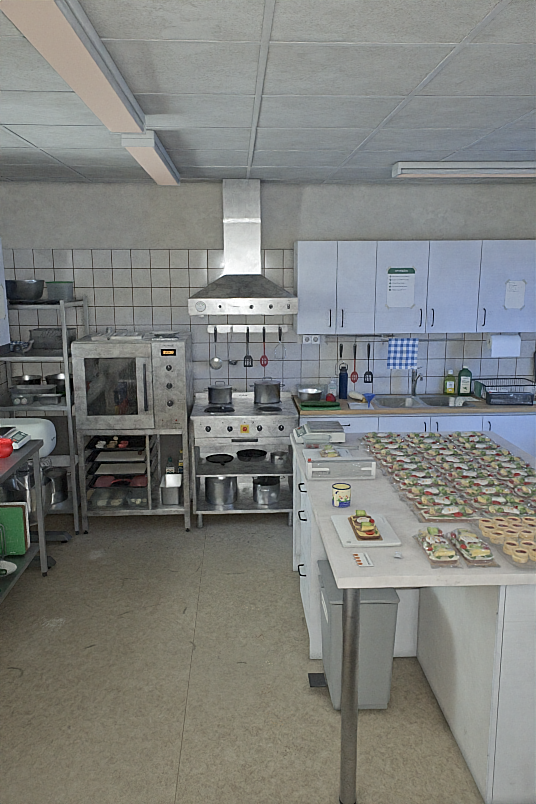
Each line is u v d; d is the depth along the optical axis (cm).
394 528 262.7
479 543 238.0
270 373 547.0
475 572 224.8
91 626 364.9
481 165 417.5
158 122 304.8
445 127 318.0
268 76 233.1
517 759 240.7
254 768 261.5
